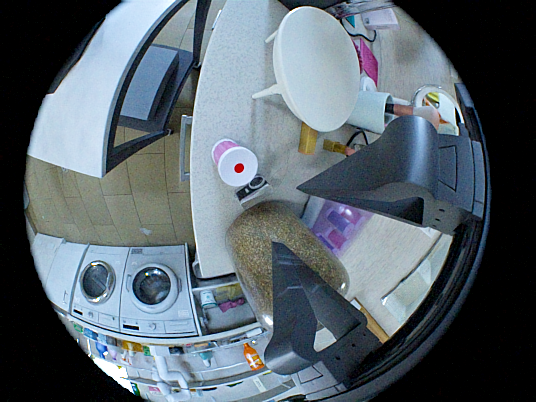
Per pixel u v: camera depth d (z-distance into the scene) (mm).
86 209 545
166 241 1070
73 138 64
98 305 280
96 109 75
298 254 136
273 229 168
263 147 179
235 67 112
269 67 124
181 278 852
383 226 271
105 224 699
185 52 361
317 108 92
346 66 78
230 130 151
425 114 54
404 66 106
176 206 967
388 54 127
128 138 582
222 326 954
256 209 203
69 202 401
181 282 822
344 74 82
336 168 53
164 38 334
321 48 63
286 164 209
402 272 189
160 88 375
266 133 171
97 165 113
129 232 853
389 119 140
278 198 238
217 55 96
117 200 701
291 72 70
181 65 395
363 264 313
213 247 233
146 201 832
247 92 134
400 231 221
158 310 536
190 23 332
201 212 188
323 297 54
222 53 97
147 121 464
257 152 180
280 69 68
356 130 243
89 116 72
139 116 373
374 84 179
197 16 131
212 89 118
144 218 878
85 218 555
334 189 50
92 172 110
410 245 187
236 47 97
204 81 109
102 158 115
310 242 151
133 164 674
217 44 88
